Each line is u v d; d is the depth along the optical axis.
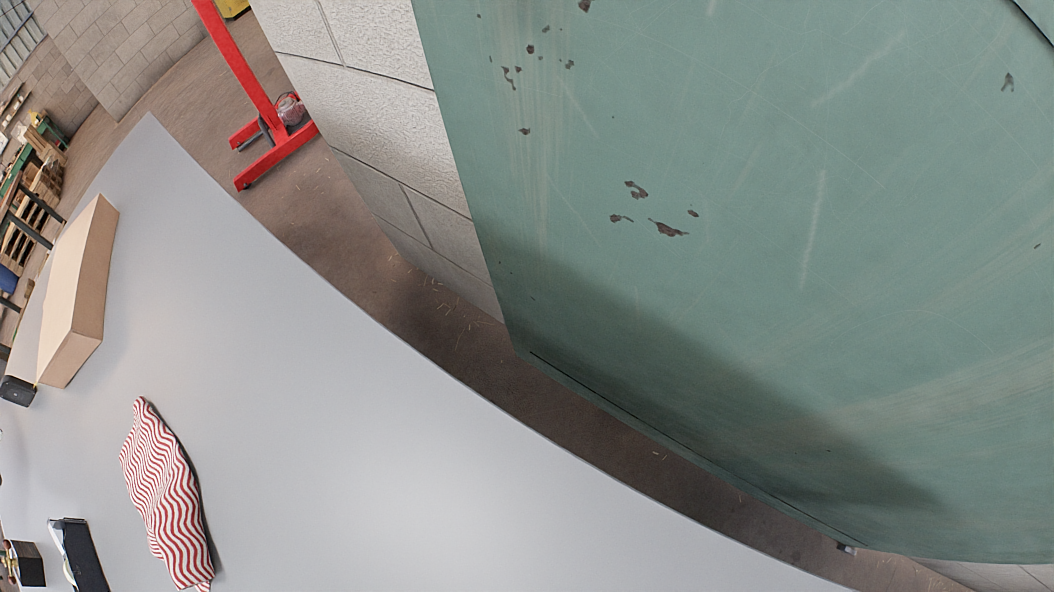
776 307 0.233
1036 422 0.094
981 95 0.054
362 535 0.227
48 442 0.206
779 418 0.367
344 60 0.372
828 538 0.760
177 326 0.293
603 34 0.147
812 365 0.254
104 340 0.284
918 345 0.159
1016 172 0.057
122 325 0.293
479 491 0.243
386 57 0.331
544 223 0.335
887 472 0.293
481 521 0.234
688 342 0.358
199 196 0.369
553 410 0.949
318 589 0.205
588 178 0.248
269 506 0.229
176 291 0.310
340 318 0.295
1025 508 0.125
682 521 0.231
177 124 1.664
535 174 0.279
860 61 0.086
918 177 0.100
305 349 0.284
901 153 0.099
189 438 0.246
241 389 0.268
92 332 0.265
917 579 0.628
